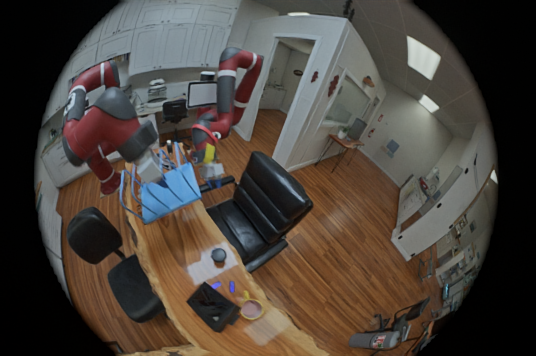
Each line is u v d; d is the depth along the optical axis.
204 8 0.778
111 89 0.115
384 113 3.495
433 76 0.669
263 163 0.838
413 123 2.735
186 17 0.781
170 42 0.994
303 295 1.091
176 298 0.368
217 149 2.365
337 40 0.886
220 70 0.506
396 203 2.893
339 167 3.133
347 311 0.954
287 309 0.960
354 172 3.221
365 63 1.399
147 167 0.241
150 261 0.432
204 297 0.377
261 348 0.288
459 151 1.057
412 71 1.178
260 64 0.583
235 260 0.584
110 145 0.406
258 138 3.002
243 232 0.951
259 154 0.875
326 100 1.599
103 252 0.368
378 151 4.147
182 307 0.348
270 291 1.076
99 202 0.964
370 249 1.661
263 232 0.916
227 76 0.514
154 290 0.356
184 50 1.231
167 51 1.082
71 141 0.069
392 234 1.977
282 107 5.043
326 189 2.389
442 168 1.841
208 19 0.991
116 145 0.175
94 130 0.113
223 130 0.592
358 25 0.983
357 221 2.026
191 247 0.561
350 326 0.792
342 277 1.291
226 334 0.315
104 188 0.502
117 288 0.352
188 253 0.536
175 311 0.321
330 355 0.505
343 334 0.718
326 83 1.347
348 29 0.771
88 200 0.861
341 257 1.497
